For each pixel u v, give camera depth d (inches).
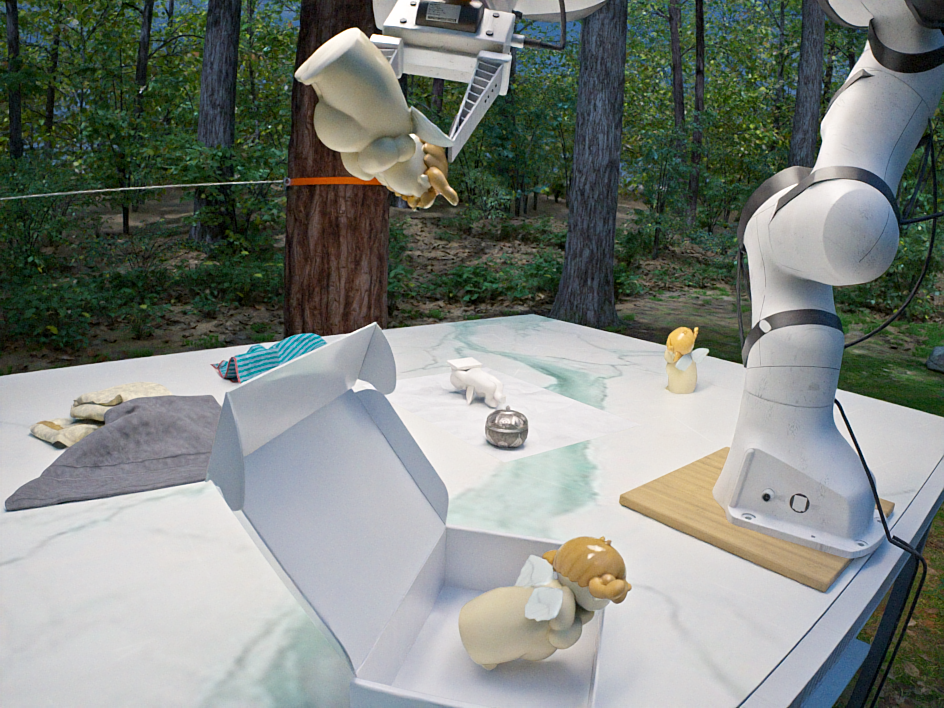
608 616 21.15
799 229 23.33
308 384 17.49
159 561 22.38
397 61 19.09
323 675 17.50
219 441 13.30
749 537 25.72
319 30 87.14
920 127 23.05
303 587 14.62
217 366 49.55
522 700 16.94
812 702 44.03
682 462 35.19
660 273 398.40
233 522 25.97
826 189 22.54
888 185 22.60
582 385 49.88
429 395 45.32
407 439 21.94
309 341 51.58
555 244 487.34
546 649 17.40
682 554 25.34
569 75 1484.72
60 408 37.51
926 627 64.90
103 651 16.95
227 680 16.74
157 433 30.95
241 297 271.54
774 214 25.49
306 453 17.58
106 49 340.55
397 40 18.79
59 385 42.13
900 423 43.31
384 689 13.97
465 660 18.59
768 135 1269.91
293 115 93.55
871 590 22.29
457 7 18.58
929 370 209.15
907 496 30.63
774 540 25.42
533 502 29.74
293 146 94.34
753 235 27.77
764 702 16.73
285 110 586.82
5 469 28.03
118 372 46.38
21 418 35.08
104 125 351.64
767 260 27.07
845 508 24.35
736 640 19.66
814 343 25.20
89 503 26.00
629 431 39.95
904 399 167.89
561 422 41.06
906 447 38.19
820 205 22.31
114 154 375.16
